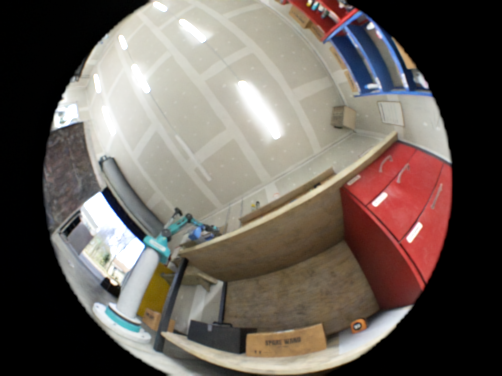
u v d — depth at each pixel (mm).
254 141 2100
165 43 1017
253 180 2429
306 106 1776
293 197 1632
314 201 565
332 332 224
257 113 1882
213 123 1957
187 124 1944
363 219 366
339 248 711
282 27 978
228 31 1075
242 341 265
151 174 2383
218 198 2624
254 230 650
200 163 2282
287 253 764
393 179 292
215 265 858
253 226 644
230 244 711
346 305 333
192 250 772
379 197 311
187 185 2497
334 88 1533
